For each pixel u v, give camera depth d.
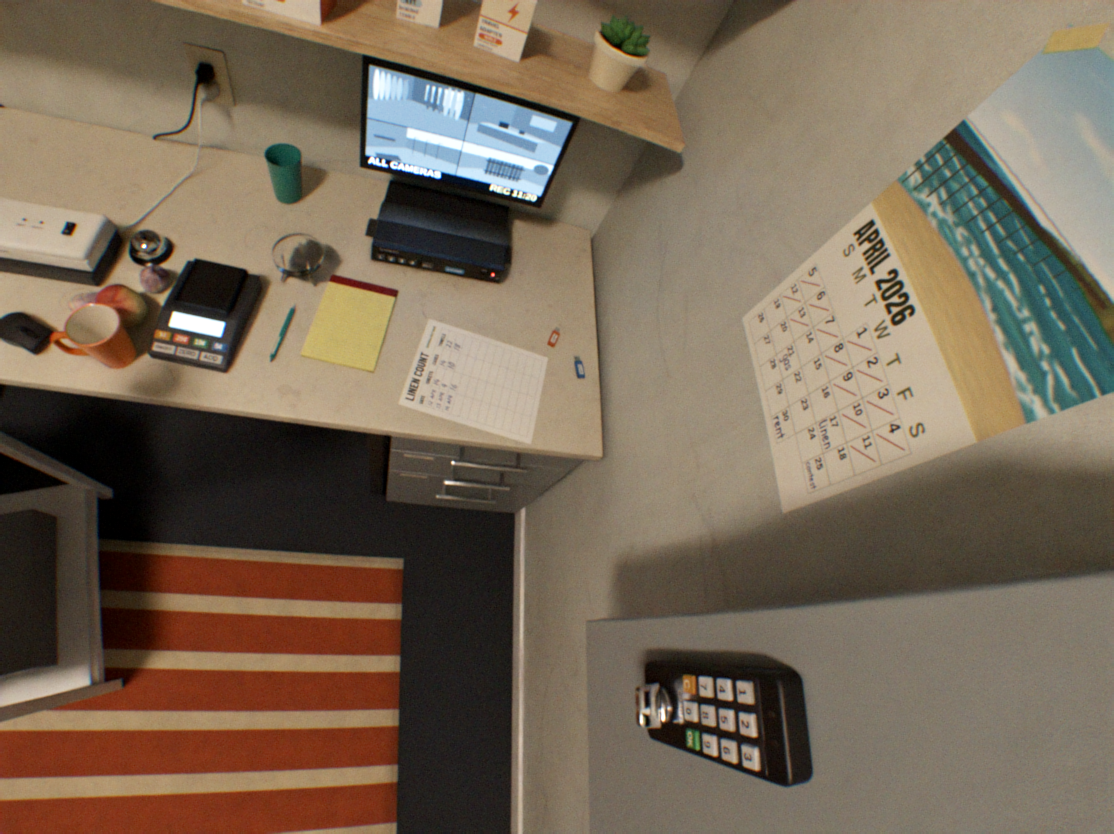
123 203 0.869
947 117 0.390
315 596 1.352
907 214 0.426
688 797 0.316
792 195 0.590
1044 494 0.297
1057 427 0.294
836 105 0.523
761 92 0.667
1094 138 0.281
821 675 0.235
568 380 1.081
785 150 0.608
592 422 1.059
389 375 0.938
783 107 0.617
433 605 1.470
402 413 0.918
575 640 1.074
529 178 0.994
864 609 0.219
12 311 0.717
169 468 1.336
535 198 1.046
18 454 0.862
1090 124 0.284
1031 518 0.303
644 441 0.909
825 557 0.480
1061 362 0.295
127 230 0.851
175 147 0.963
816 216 0.547
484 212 1.116
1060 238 0.300
